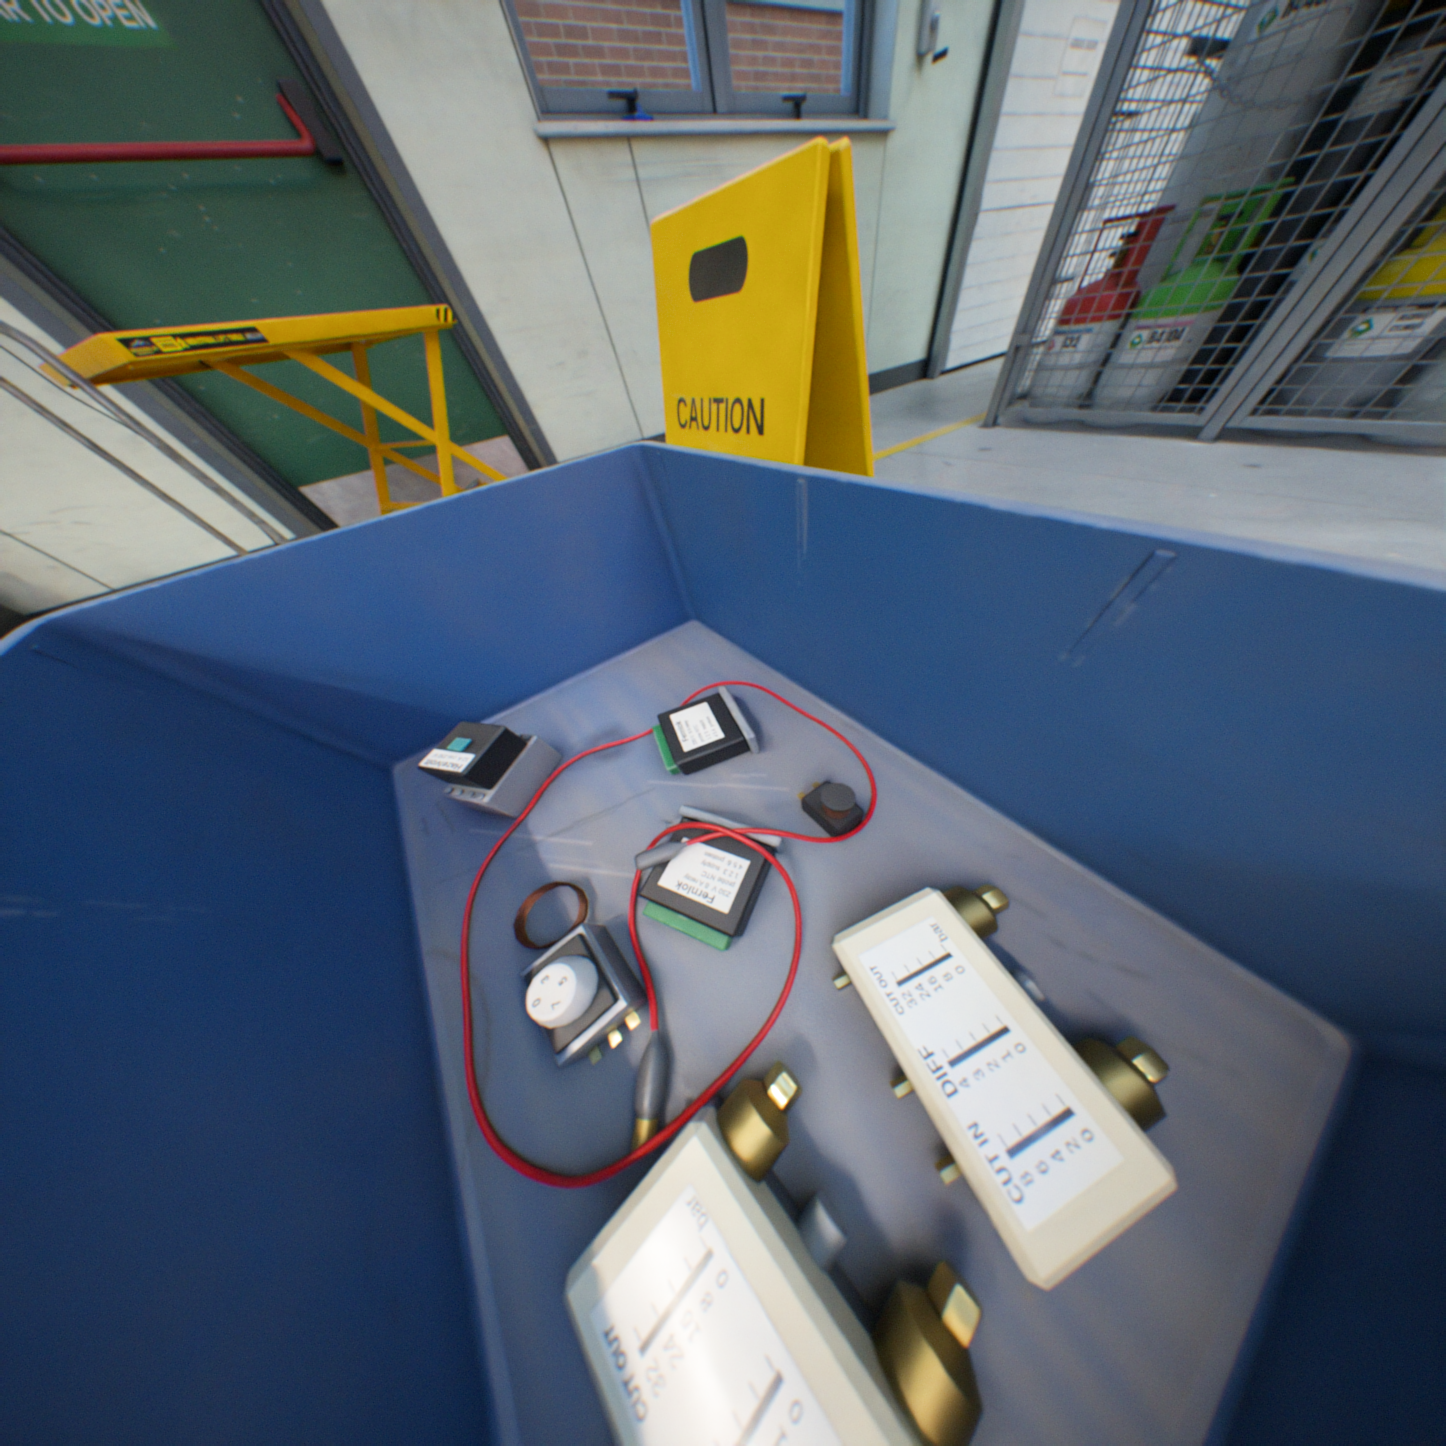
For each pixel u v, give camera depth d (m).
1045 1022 0.161
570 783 0.334
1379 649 0.103
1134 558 0.129
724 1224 0.136
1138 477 1.101
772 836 0.243
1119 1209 0.127
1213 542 0.114
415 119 1.046
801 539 0.246
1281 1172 0.153
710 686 0.347
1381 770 0.116
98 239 1.003
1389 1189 0.134
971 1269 0.147
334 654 0.295
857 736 0.329
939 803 0.277
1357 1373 0.112
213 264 1.107
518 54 1.068
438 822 0.324
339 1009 0.191
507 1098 0.198
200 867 0.186
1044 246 1.217
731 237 0.283
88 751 0.182
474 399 1.580
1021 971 0.206
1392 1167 0.138
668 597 0.444
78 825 0.161
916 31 1.485
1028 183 2.063
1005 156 1.909
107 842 0.164
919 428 1.760
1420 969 0.140
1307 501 0.893
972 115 1.767
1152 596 0.131
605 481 0.331
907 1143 0.170
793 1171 0.169
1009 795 0.248
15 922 0.130
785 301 0.277
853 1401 0.111
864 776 0.301
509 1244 0.165
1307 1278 0.132
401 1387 0.127
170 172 1.000
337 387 1.368
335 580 0.269
